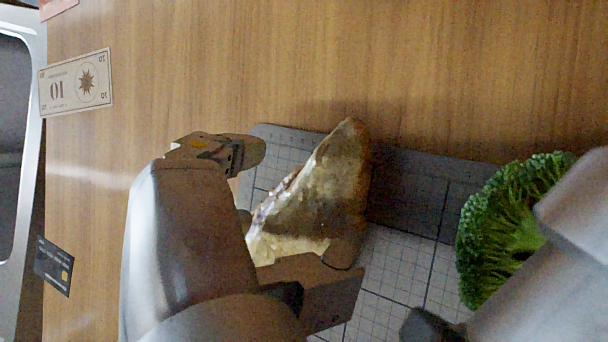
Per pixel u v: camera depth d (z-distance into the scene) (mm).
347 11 252
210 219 121
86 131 409
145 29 356
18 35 570
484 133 213
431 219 225
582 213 60
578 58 191
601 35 186
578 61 191
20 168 1001
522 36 202
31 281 583
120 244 385
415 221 230
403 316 235
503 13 206
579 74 191
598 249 54
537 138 200
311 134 265
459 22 218
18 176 987
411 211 231
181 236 112
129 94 371
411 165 230
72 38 417
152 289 101
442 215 222
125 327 111
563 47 193
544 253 73
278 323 92
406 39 233
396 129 238
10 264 601
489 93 211
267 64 287
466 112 217
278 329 89
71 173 426
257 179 290
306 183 239
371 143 242
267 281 133
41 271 463
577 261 63
